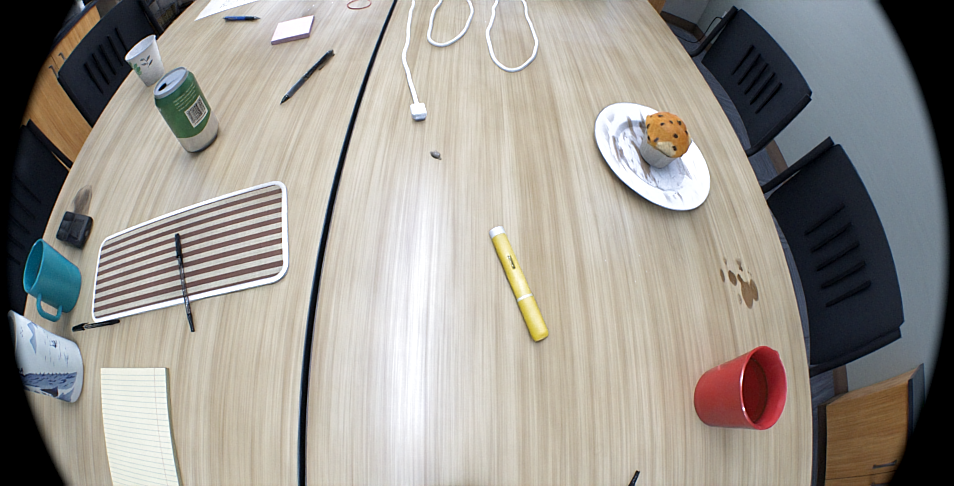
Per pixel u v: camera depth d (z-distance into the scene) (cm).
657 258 39.8
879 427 57.7
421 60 50.3
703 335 36.1
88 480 16.3
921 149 53.9
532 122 46.6
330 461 26.7
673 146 40.0
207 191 36.5
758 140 73.8
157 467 21.2
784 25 133.8
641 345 34.9
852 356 37.8
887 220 84.2
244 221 35.1
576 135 46.7
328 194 38.2
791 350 36.5
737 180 48.8
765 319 38.1
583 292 36.8
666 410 32.0
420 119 43.9
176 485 21.0
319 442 27.3
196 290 30.8
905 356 63.8
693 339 35.8
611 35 62.5
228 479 23.6
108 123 39.9
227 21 54.7
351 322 32.6
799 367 35.4
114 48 52.6
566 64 54.3
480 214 39.3
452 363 32.2
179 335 28.7
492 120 45.8
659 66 60.1
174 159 38.0
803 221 58.3
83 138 94.0
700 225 43.1
